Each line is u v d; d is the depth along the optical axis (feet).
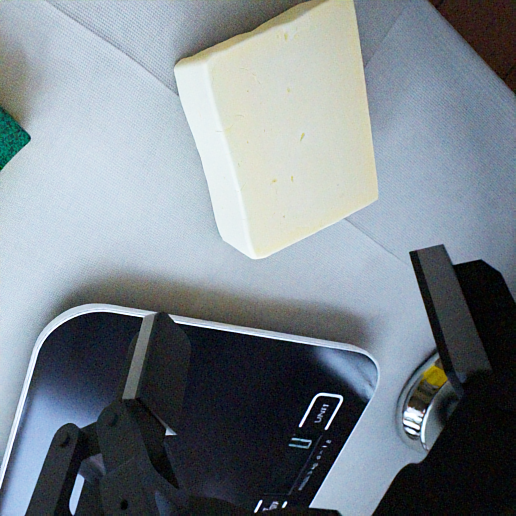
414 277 0.887
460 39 0.727
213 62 0.573
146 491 0.335
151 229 0.752
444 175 0.813
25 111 0.650
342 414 0.906
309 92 0.609
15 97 0.641
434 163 0.800
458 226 0.860
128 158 0.701
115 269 0.767
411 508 0.221
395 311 0.911
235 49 0.571
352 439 1.029
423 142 0.781
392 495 0.230
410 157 0.787
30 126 0.659
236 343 0.793
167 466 0.425
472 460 0.231
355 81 0.615
